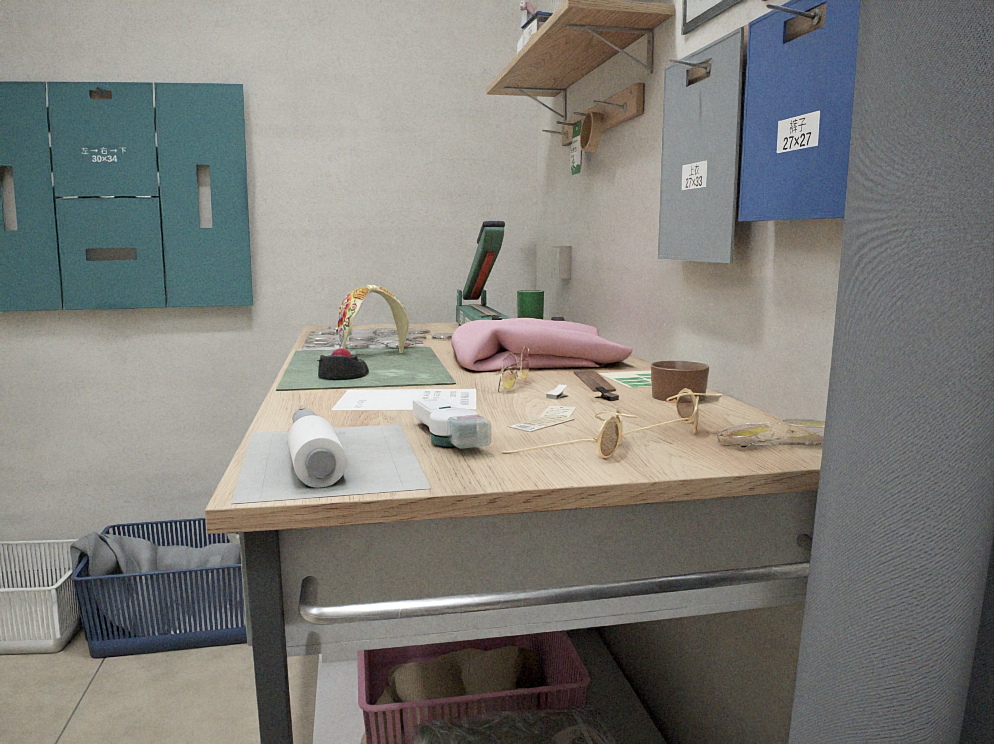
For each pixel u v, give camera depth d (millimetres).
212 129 2136
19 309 2111
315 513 708
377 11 2201
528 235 2401
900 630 360
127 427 2259
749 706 1147
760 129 991
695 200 1191
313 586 719
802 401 989
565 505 756
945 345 329
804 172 896
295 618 775
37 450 2218
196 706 1740
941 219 329
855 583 398
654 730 1463
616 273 1684
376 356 1561
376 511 719
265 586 731
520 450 863
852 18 797
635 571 843
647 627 1565
